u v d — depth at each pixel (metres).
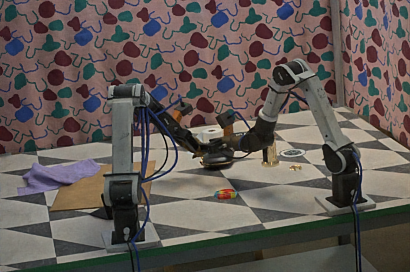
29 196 3.049
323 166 3.065
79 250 2.579
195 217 2.739
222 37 3.599
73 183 3.121
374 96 3.414
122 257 2.538
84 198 2.970
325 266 3.665
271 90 2.764
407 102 3.142
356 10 3.494
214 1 3.556
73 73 3.523
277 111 2.810
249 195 2.872
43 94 3.517
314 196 2.811
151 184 3.051
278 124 3.580
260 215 2.706
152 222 2.732
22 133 3.523
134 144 3.504
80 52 3.499
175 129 2.962
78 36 3.483
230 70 3.634
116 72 3.545
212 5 3.556
